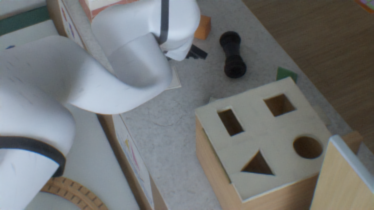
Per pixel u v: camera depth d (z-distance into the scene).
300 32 2.290
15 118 0.531
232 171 0.800
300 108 0.873
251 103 0.884
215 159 0.847
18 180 0.520
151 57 0.772
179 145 0.987
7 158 0.515
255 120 0.860
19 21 1.800
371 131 1.939
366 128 1.948
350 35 2.266
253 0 2.439
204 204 0.906
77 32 1.249
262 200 0.790
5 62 0.583
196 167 0.955
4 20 1.772
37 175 0.539
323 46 2.230
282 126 0.850
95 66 0.674
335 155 0.513
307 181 0.802
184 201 0.911
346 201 0.523
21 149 0.515
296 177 0.789
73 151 1.249
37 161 0.531
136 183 1.173
